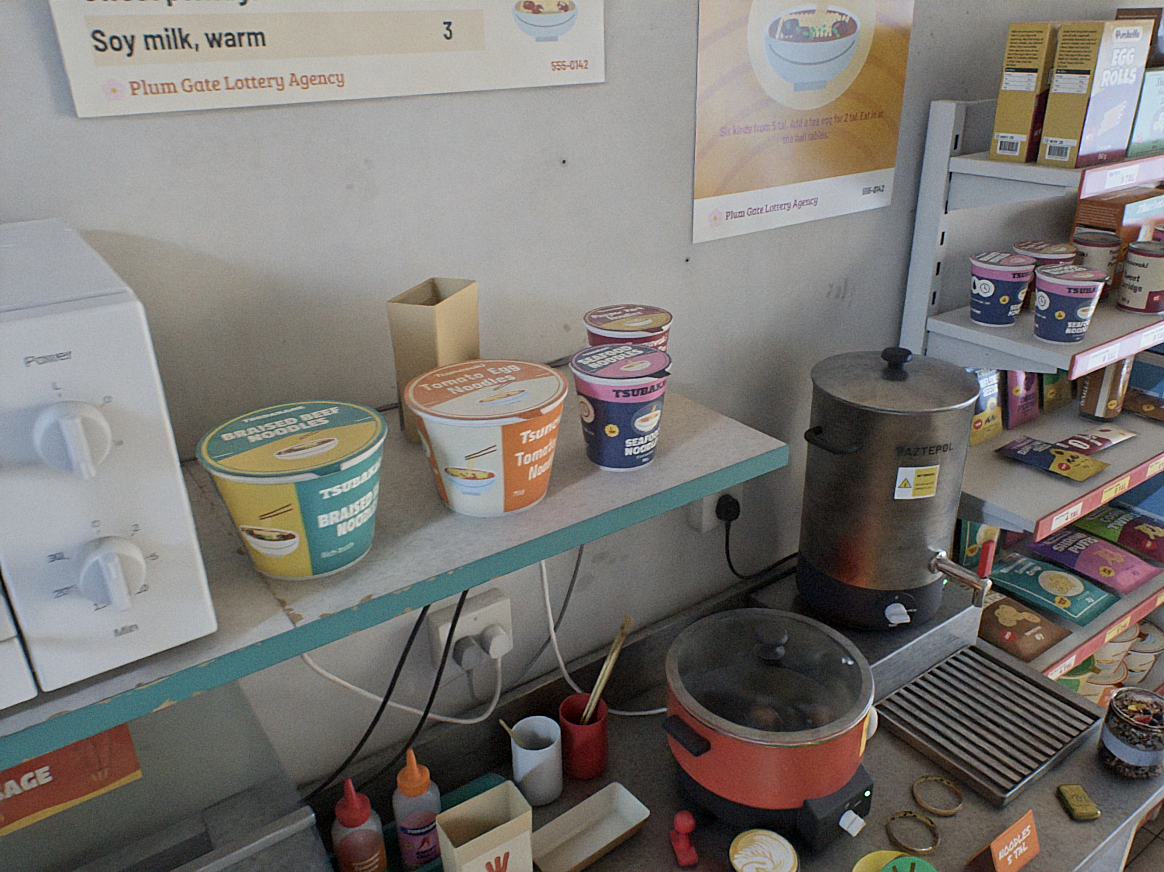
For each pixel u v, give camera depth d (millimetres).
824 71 1274
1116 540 1906
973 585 1317
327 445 711
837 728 1113
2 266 623
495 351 1112
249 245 902
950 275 1547
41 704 602
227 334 918
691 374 1323
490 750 1296
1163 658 2086
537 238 1093
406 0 905
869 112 1355
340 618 689
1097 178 1274
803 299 1411
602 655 1373
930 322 1517
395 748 1206
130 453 570
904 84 1380
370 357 1018
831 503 1363
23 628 568
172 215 852
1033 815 1220
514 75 999
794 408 1488
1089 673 1730
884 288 1521
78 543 569
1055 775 1283
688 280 1258
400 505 839
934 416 1254
